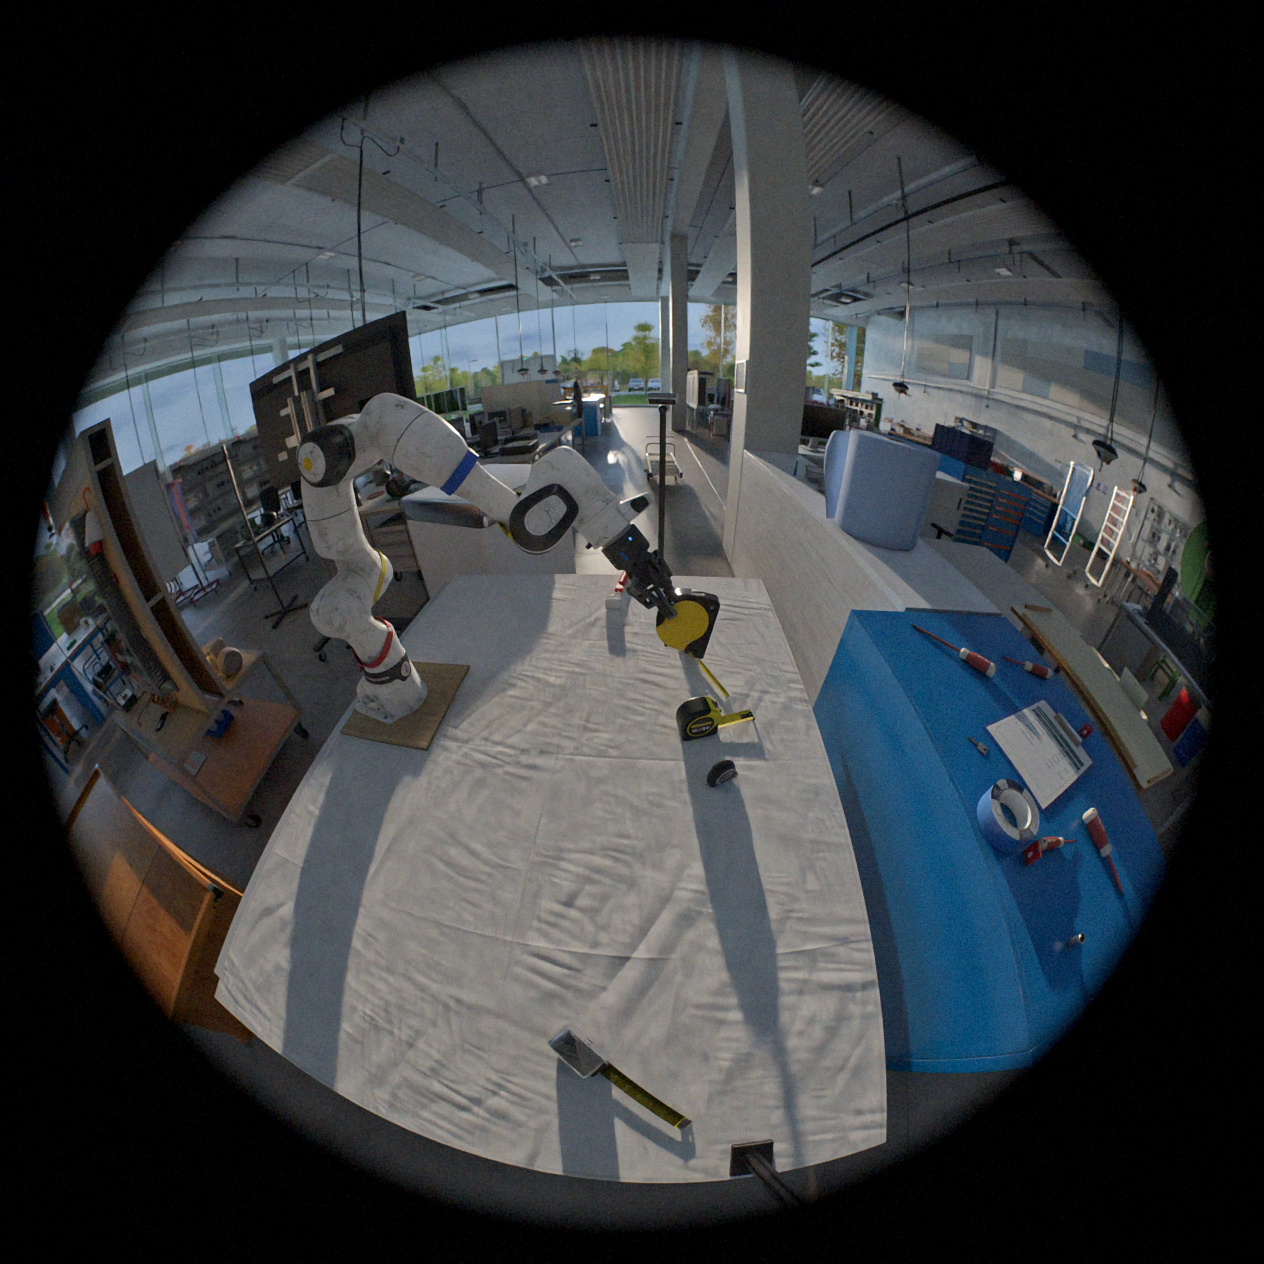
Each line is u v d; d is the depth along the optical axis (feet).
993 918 0.922
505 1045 1.116
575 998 1.355
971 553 6.194
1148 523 9.131
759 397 7.611
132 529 2.028
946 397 31.971
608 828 2.166
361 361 4.773
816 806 2.176
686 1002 1.325
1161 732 3.339
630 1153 0.651
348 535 2.006
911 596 3.009
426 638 3.748
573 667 3.354
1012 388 20.918
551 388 25.185
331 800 2.178
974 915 1.052
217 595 11.227
